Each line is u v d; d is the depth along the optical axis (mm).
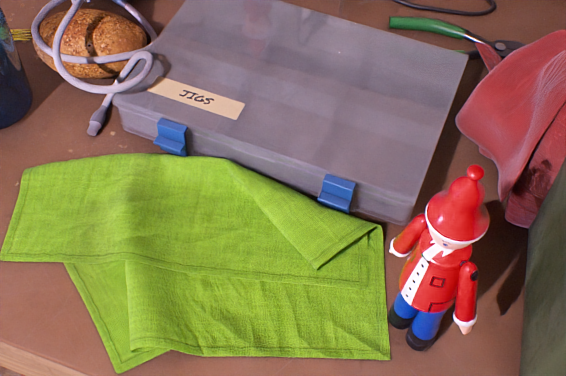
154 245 579
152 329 524
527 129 563
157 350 532
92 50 649
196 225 595
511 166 573
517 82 574
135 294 543
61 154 638
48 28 654
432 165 642
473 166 387
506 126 576
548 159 529
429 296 467
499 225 607
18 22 736
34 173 614
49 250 578
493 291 570
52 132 653
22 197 607
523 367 516
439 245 444
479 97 592
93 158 623
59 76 694
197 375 523
